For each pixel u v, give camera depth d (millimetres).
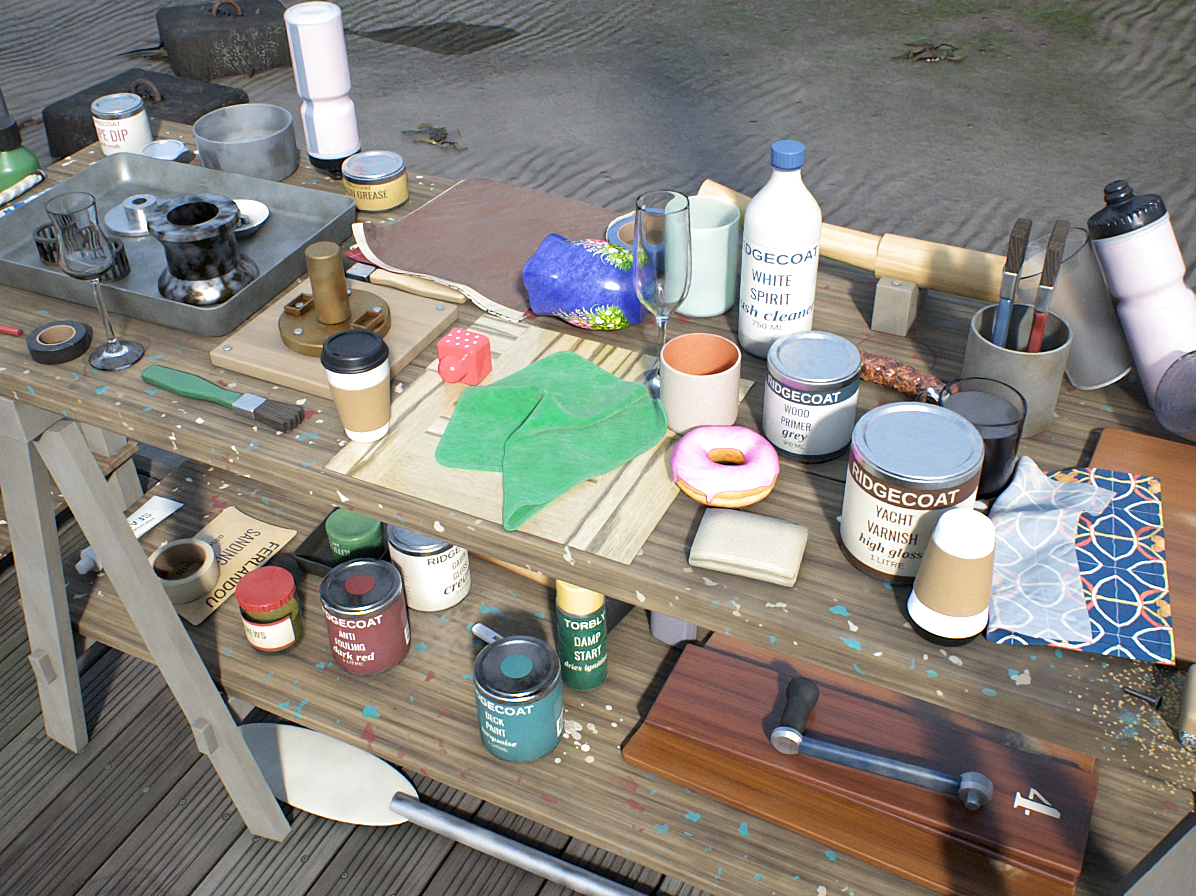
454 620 1818
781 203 1281
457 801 1895
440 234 1621
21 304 1512
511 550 1175
